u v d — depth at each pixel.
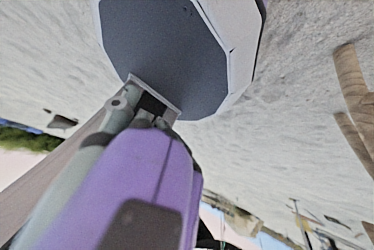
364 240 2.351
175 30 0.284
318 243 6.118
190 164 0.079
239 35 0.274
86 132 0.343
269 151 1.066
